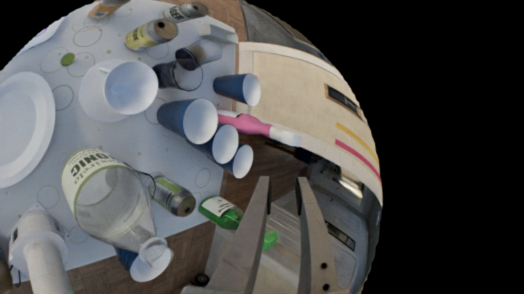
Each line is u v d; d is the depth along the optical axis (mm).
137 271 441
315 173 4903
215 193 725
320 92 943
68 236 446
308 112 1128
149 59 378
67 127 350
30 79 226
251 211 93
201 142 423
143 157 492
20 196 337
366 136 626
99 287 1601
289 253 1999
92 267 1471
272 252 1801
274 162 2589
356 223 2640
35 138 301
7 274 325
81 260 501
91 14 197
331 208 3181
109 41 300
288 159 2915
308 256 59
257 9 1008
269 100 1393
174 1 793
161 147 510
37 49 200
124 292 1825
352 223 2650
